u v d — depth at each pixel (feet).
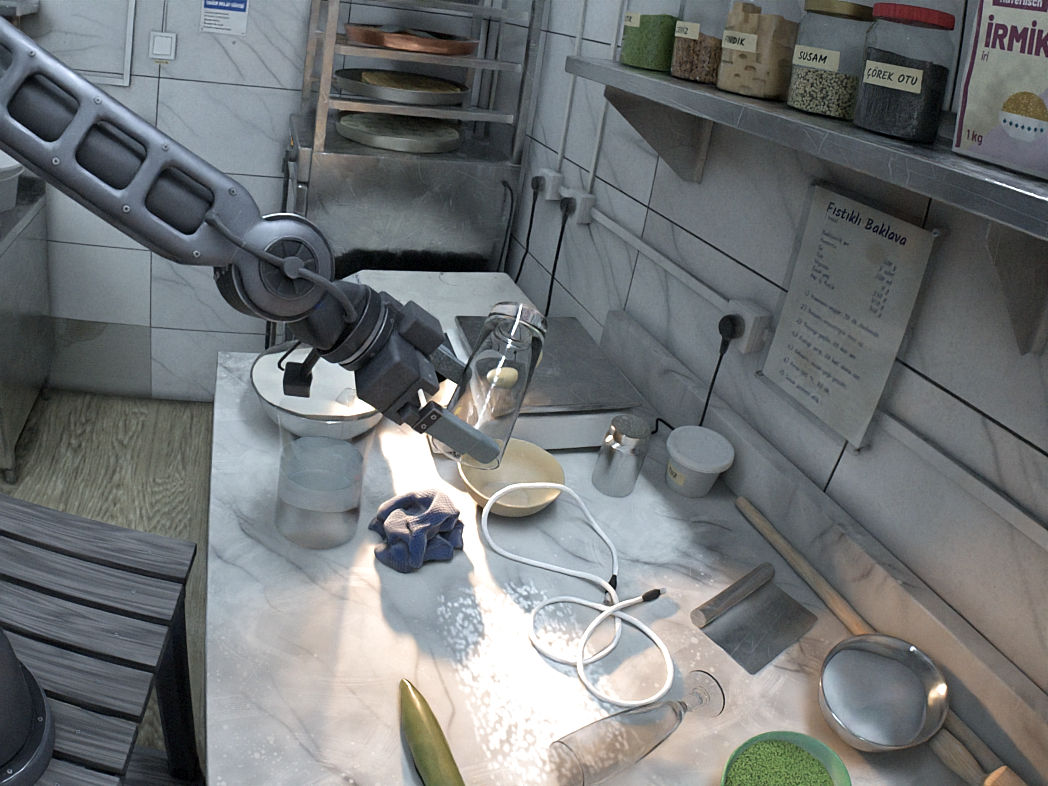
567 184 5.197
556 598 2.058
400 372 1.524
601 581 2.108
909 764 0.980
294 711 1.521
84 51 6.550
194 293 7.197
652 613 1.972
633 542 2.385
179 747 2.462
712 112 2.340
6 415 5.219
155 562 2.249
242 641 1.776
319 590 2.064
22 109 1.377
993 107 1.394
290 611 1.944
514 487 2.473
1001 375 1.581
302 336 1.629
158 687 2.367
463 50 5.799
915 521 1.748
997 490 1.430
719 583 2.094
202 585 4.707
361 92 5.805
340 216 5.530
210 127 6.931
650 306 3.889
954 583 1.452
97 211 1.567
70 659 1.675
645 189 4.120
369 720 1.514
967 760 0.830
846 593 1.834
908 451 1.898
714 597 1.952
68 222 6.800
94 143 1.432
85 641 1.774
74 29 6.493
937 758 0.952
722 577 2.126
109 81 6.610
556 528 2.486
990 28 1.418
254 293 1.476
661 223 3.902
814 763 1.075
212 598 1.946
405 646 1.835
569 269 4.996
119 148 1.459
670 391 3.353
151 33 6.626
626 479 2.669
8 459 5.305
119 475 5.890
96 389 7.174
